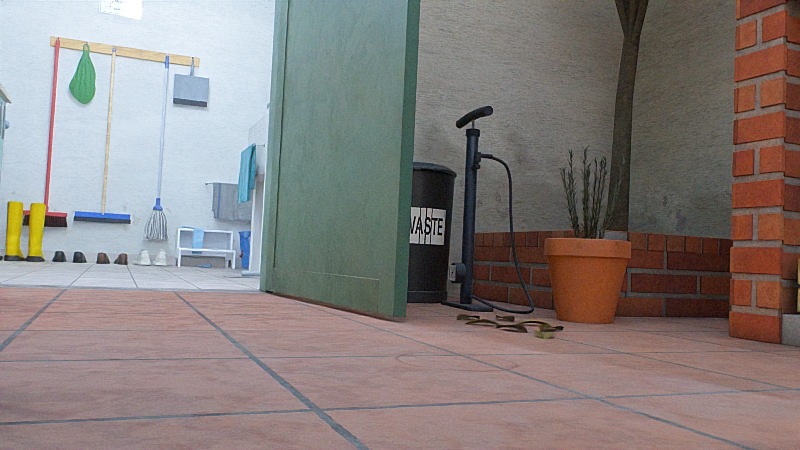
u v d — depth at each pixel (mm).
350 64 1739
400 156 1464
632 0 2393
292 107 2113
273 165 2233
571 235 1999
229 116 5217
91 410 569
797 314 1387
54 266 3725
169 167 5040
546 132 2678
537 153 2659
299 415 585
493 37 2598
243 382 718
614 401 709
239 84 5253
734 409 696
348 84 1742
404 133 1469
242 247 5047
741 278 1451
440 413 617
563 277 1665
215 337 1070
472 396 700
